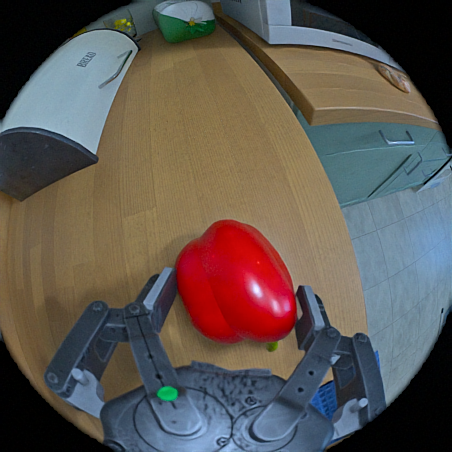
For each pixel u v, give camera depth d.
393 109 0.192
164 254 0.194
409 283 0.852
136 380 0.166
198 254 0.126
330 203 0.180
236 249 0.115
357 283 0.158
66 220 0.229
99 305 0.082
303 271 0.170
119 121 0.255
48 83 0.146
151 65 0.291
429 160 0.481
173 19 0.220
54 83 0.154
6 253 0.256
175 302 0.181
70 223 0.226
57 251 0.221
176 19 0.221
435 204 0.898
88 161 0.230
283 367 0.151
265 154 0.202
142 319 0.082
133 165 0.226
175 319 0.177
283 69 0.235
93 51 0.200
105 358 0.074
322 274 0.166
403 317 0.807
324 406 0.126
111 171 0.231
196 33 0.277
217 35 0.296
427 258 0.845
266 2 0.138
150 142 0.231
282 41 0.232
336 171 0.508
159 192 0.211
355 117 0.221
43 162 0.197
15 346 0.181
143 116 0.247
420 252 0.873
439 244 0.827
